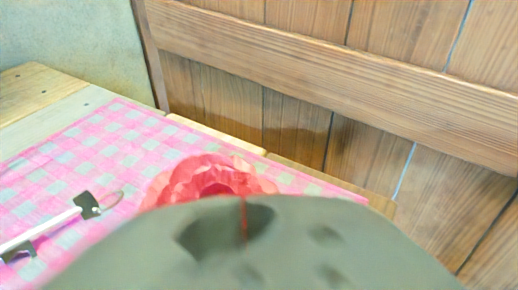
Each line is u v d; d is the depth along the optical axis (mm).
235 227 105
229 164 286
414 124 470
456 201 512
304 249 56
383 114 490
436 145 467
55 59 598
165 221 73
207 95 735
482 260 540
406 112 467
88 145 379
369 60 459
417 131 473
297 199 93
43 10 554
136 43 743
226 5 573
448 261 583
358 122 540
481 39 382
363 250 54
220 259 96
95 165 353
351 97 507
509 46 370
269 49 550
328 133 592
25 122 412
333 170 630
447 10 386
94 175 342
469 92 406
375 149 548
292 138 650
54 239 282
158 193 251
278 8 517
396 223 607
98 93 469
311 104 578
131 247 60
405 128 481
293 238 60
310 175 350
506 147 414
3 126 408
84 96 462
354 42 473
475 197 490
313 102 554
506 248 504
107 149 374
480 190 480
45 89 474
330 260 51
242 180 285
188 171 276
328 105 540
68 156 364
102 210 295
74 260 56
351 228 64
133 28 723
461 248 552
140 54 764
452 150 457
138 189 328
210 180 279
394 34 435
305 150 647
